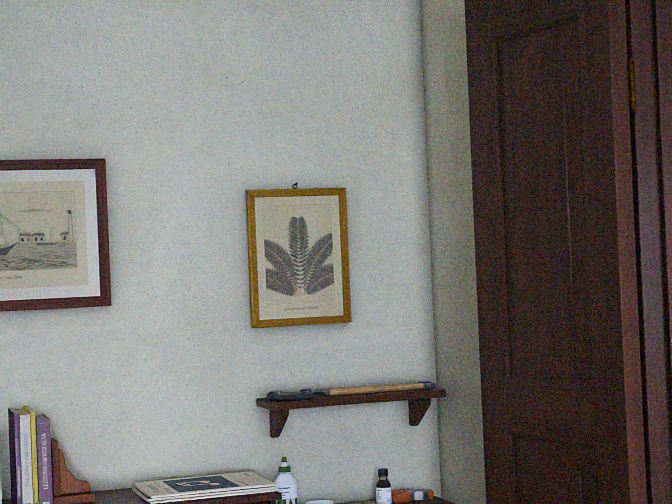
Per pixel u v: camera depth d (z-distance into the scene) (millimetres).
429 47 3386
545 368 2680
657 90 2503
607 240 2494
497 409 2813
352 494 3347
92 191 3140
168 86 3220
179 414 3212
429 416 3417
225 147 3262
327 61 3350
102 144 3167
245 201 3275
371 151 3382
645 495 2481
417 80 3427
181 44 3232
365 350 3366
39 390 3108
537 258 2682
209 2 3257
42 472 2893
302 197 3308
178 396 3212
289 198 3297
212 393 3238
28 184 3096
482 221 2837
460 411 3289
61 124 3137
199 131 3242
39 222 3102
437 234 3382
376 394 3242
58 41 3139
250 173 3280
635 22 2498
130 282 3181
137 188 3191
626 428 2466
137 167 3192
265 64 3298
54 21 3137
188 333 3223
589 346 2562
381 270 3384
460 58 3213
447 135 3301
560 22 2601
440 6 3313
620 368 2474
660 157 2501
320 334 3329
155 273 3200
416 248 3416
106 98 3172
